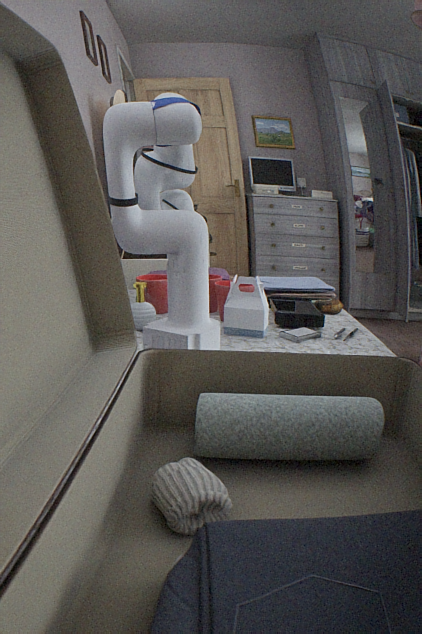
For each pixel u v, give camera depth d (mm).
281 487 437
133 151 748
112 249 574
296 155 3375
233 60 3306
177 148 799
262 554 274
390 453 430
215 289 1132
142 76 3701
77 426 396
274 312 1105
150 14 2840
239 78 3350
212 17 2713
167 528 416
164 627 245
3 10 376
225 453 486
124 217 791
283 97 3235
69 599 334
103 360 565
